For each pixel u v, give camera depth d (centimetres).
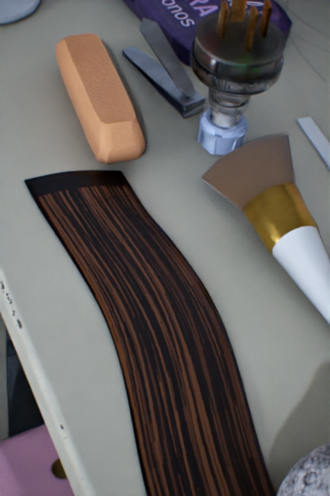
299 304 37.7
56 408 33.3
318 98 47.0
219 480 31.9
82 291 36.9
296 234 37.6
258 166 40.5
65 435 32.6
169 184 41.6
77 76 42.4
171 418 33.3
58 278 37.2
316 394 34.9
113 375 34.4
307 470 27.9
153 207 40.5
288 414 34.1
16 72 45.7
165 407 33.6
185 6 48.9
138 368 34.6
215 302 37.3
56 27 48.6
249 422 33.6
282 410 34.2
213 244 39.4
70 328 35.6
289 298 37.9
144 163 42.3
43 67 46.2
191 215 40.4
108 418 33.2
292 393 34.8
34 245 38.3
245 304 37.4
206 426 33.3
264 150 40.9
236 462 32.4
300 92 47.2
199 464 32.2
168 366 34.8
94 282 37.1
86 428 32.8
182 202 40.9
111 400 33.7
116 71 46.6
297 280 37.4
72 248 38.2
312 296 36.9
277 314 37.3
